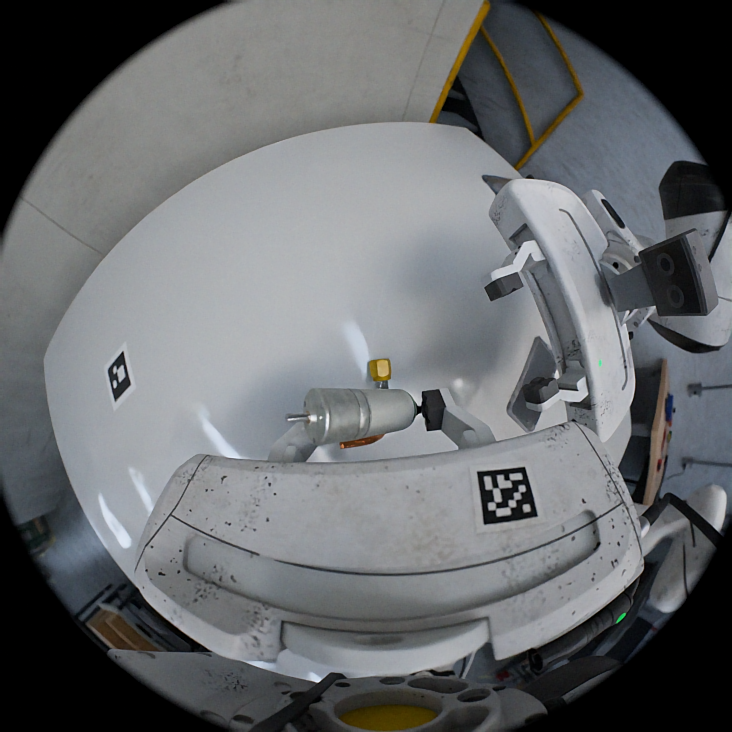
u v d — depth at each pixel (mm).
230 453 216
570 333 102
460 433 94
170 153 161
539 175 775
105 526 127
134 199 180
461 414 93
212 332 226
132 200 178
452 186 315
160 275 214
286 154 268
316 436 83
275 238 250
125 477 169
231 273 236
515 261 94
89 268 184
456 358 273
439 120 720
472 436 81
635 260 68
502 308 296
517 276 95
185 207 228
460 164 334
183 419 208
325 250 259
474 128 791
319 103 241
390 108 313
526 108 442
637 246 62
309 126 300
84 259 155
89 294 172
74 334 157
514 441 67
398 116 349
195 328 222
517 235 110
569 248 85
